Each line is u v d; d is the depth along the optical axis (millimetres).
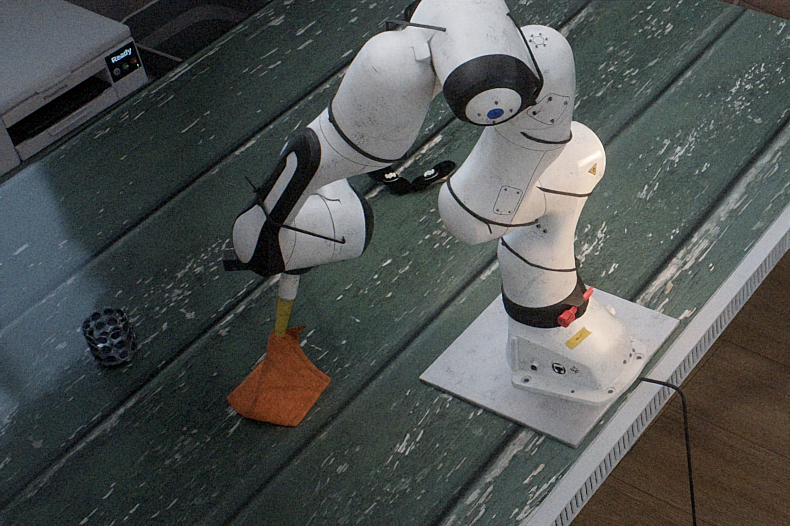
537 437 2180
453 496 2100
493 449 2164
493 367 2279
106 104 3092
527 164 1964
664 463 3111
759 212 2559
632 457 3126
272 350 2224
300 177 1846
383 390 2261
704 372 3309
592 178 2108
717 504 3024
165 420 2226
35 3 3158
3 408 2254
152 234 2558
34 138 2968
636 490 3058
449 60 1746
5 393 2278
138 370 2308
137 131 2790
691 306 2384
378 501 2096
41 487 2133
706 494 3045
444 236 2533
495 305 2385
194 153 2732
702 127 2750
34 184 2675
